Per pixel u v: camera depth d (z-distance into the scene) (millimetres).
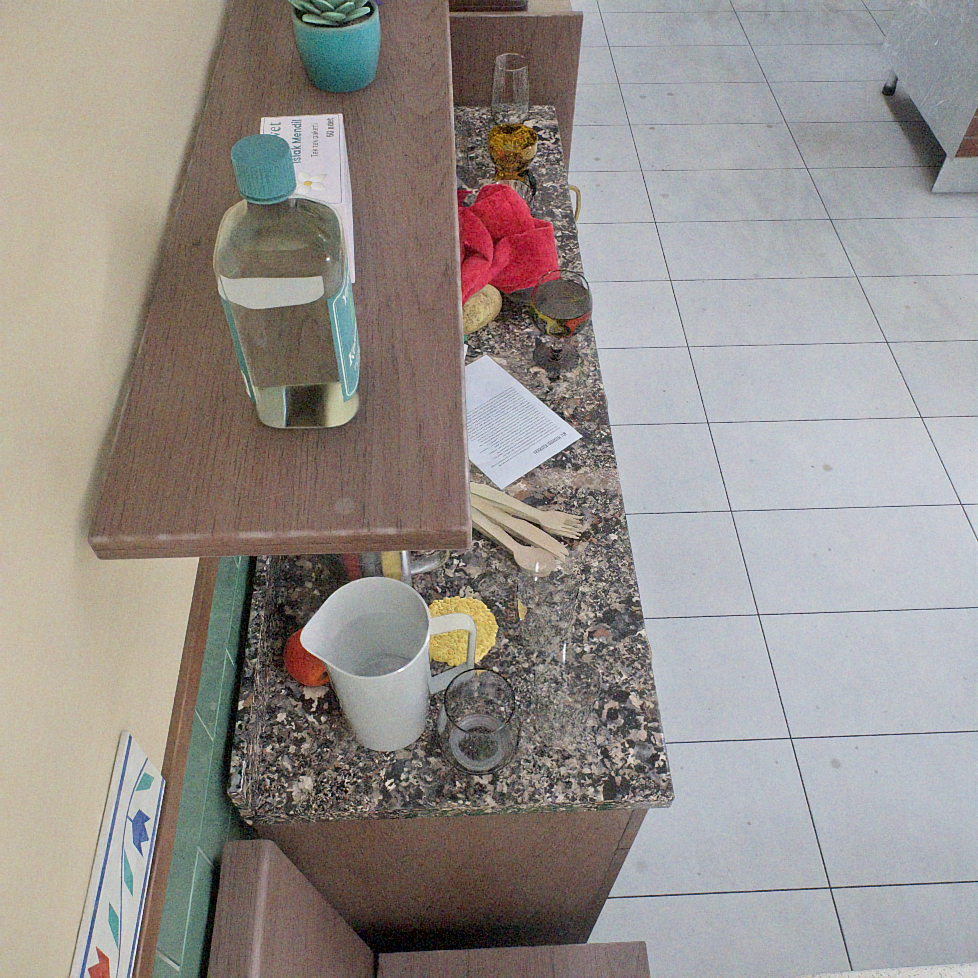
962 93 2969
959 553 2237
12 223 500
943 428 2492
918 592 2166
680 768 1894
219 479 590
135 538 562
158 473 592
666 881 1756
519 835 1064
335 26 856
